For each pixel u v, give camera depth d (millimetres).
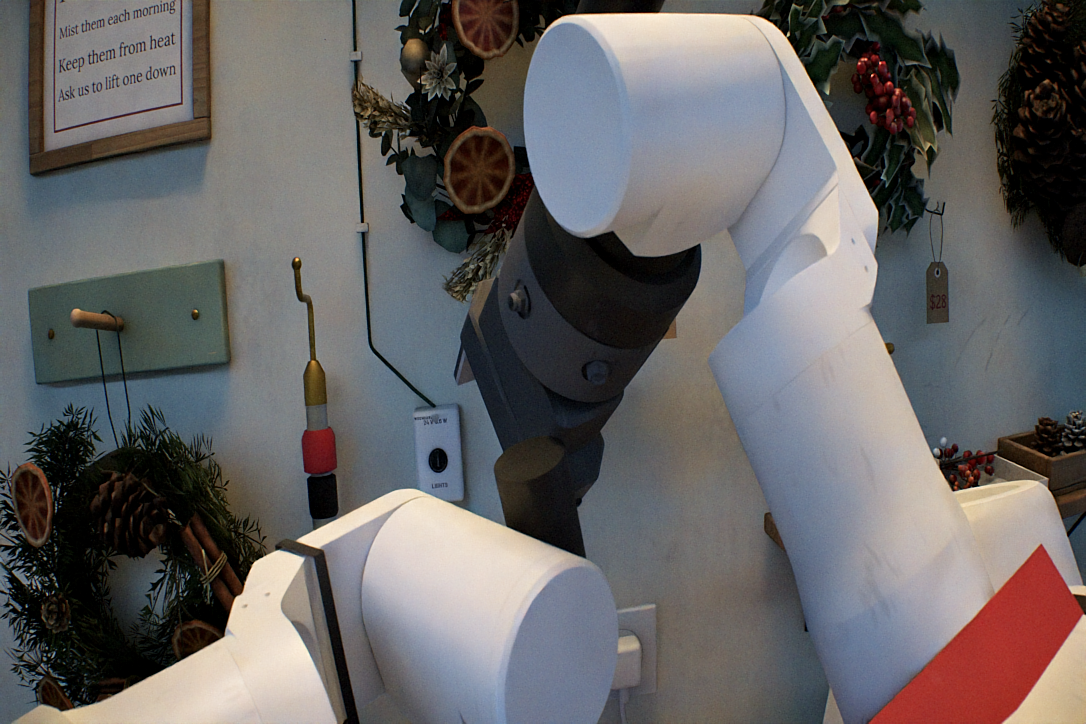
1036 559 220
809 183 281
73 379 611
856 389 227
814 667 767
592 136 243
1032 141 638
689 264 323
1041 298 761
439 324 671
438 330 672
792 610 754
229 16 612
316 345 658
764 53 275
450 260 666
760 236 309
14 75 582
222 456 657
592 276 302
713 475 723
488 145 565
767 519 725
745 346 244
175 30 601
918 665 207
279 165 635
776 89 276
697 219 289
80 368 610
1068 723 176
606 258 302
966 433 763
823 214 267
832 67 606
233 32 615
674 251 301
